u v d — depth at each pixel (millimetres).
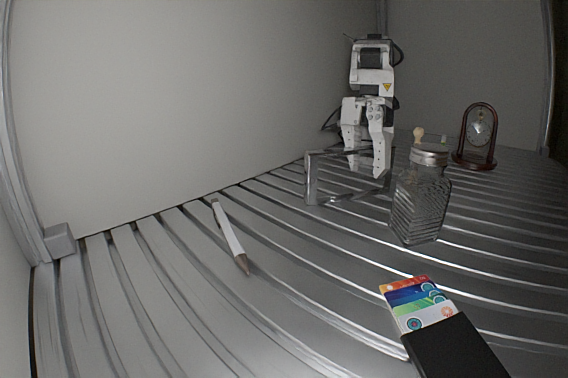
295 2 392
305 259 191
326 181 368
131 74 215
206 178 312
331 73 519
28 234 123
